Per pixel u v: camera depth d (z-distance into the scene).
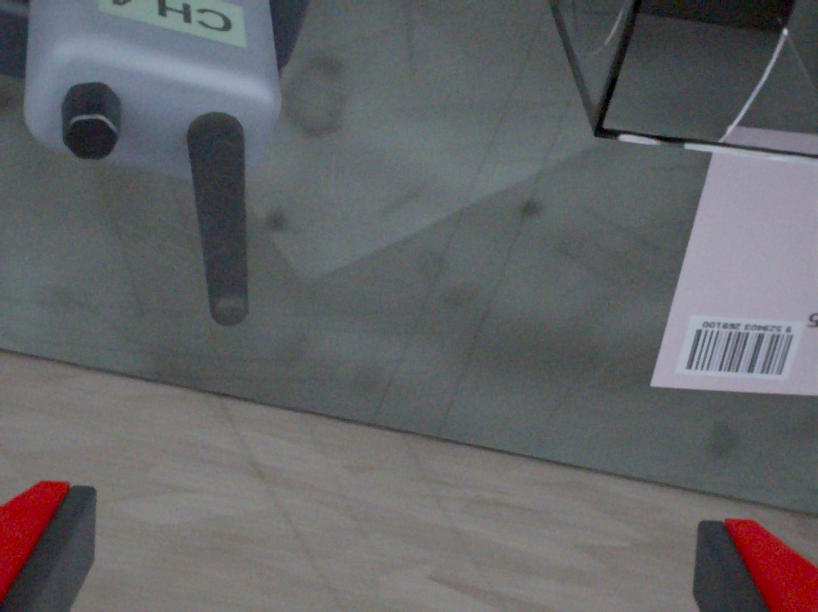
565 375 0.737
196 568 0.659
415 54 0.653
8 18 0.569
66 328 0.702
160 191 0.673
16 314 0.696
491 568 0.708
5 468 0.665
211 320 0.706
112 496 0.672
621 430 0.755
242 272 0.461
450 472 0.742
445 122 0.669
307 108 0.661
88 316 0.700
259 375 0.722
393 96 0.662
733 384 0.746
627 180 0.690
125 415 0.705
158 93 0.500
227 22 0.518
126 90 0.499
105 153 0.492
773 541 0.153
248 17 0.525
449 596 0.689
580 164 0.685
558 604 0.705
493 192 0.688
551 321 0.722
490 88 0.664
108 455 0.686
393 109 0.664
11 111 0.650
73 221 0.677
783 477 0.778
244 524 0.683
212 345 0.713
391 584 0.684
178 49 0.500
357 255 0.697
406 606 0.678
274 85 0.508
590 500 0.757
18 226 0.675
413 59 0.654
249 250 0.691
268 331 0.712
